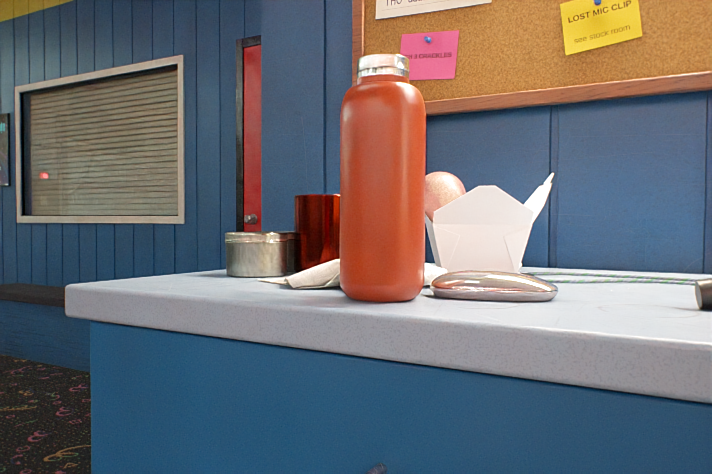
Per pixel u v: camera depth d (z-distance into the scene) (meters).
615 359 0.360
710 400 0.336
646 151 0.835
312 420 0.498
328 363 0.489
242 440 0.538
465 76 0.938
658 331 0.372
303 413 0.503
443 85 0.957
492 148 0.946
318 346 0.470
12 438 2.662
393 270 0.488
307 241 0.736
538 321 0.407
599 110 0.865
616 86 0.823
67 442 2.616
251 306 0.503
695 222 0.807
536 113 0.910
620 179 0.853
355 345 0.452
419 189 0.501
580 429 0.391
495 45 0.913
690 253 0.811
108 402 0.630
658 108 0.827
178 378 0.577
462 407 0.432
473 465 0.428
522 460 0.410
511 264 0.737
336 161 1.093
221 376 0.549
